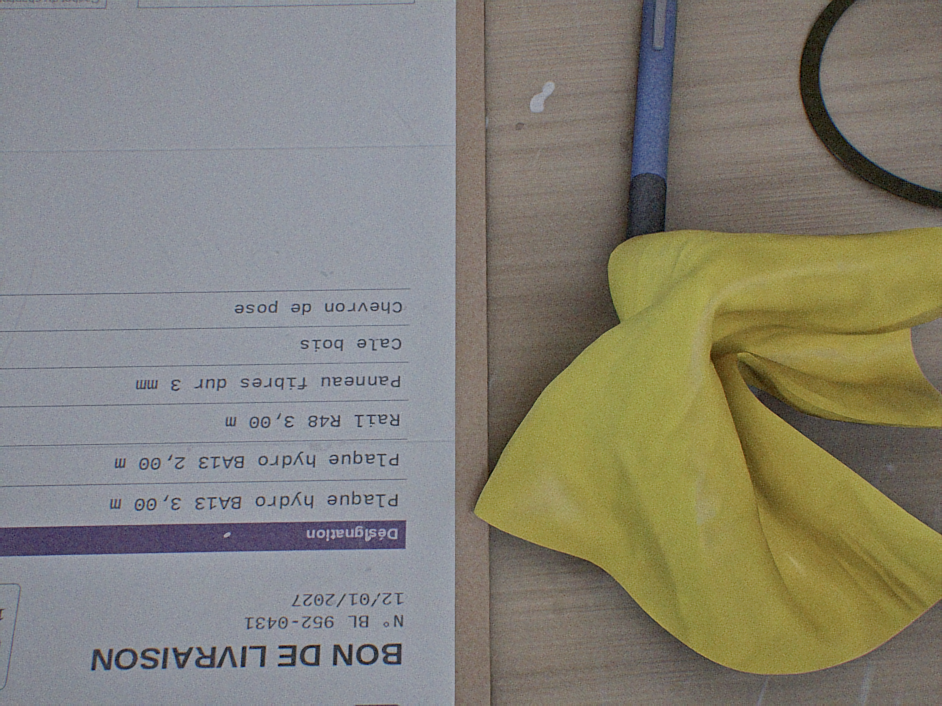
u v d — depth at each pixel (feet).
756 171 1.615
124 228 1.593
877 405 1.386
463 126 1.641
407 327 1.529
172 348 1.527
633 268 1.411
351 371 1.509
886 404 1.390
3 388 1.512
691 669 1.373
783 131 1.636
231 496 1.452
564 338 1.531
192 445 1.477
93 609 1.405
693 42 1.694
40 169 1.630
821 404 1.352
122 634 1.394
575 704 1.362
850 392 1.399
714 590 1.298
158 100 1.667
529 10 1.722
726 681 1.367
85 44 1.704
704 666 1.374
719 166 1.619
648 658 1.379
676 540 1.300
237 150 1.634
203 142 1.640
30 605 1.409
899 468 1.456
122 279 1.565
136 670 1.378
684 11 1.714
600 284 1.558
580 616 1.399
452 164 1.618
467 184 1.607
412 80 1.669
